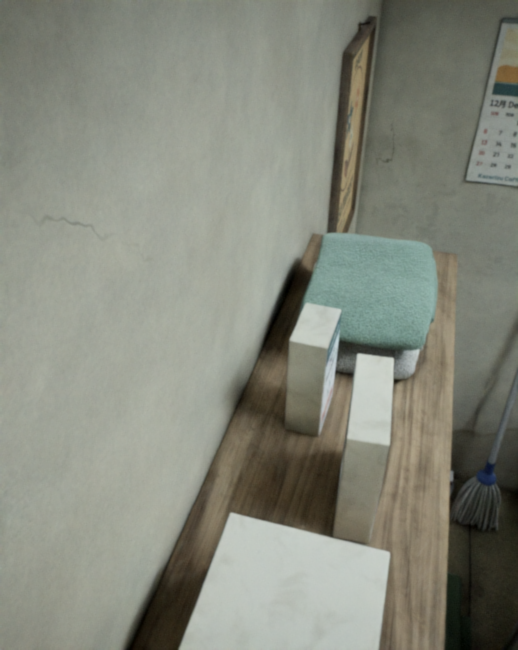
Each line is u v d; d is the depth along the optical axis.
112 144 0.316
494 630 1.962
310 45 0.756
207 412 0.586
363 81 1.325
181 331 0.472
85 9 0.271
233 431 0.669
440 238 1.842
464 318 1.988
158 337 0.427
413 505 0.594
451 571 2.125
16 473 0.282
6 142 0.235
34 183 0.257
